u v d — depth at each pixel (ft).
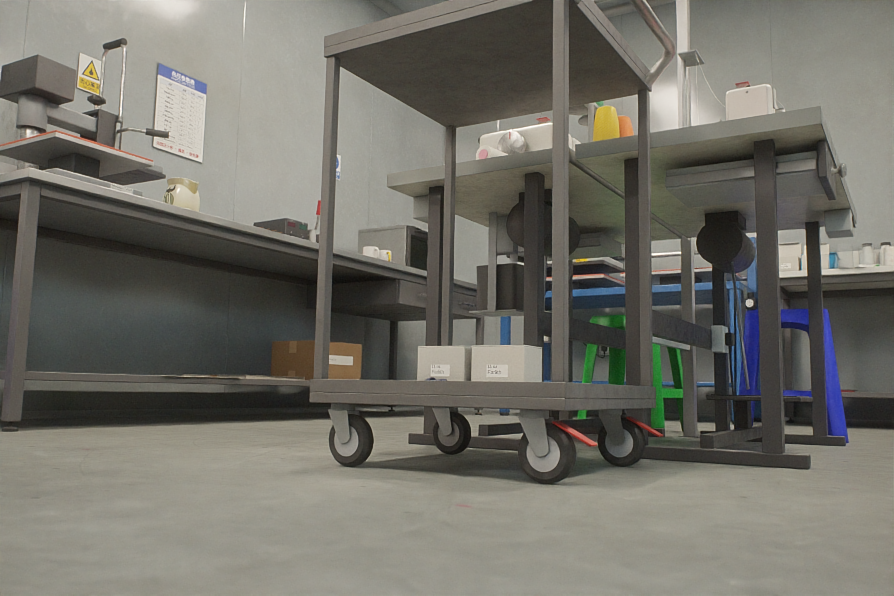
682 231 8.928
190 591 1.850
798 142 5.725
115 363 11.496
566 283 4.121
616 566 2.210
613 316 10.104
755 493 3.934
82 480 3.906
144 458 5.123
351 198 16.557
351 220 16.522
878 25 15.036
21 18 10.504
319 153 15.719
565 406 4.001
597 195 7.379
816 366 8.114
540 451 4.140
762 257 5.595
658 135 5.901
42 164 9.268
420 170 7.030
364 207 16.938
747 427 6.928
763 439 5.454
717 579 2.078
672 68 17.099
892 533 2.845
